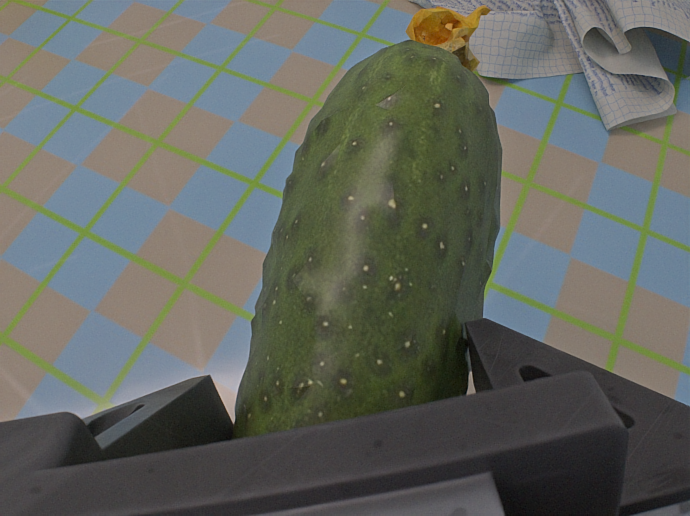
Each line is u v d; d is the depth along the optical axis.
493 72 0.310
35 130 0.309
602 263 0.261
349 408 0.087
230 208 0.279
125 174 0.291
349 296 0.090
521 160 0.292
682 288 0.254
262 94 0.317
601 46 0.303
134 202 0.282
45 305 0.255
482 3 0.345
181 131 0.305
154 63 0.333
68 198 0.284
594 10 0.312
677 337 0.242
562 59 0.327
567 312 0.249
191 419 0.090
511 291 0.255
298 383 0.090
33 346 0.245
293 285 0.096
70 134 0.306
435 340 0.094
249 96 0.317
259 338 0.103
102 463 0.050
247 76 0.325
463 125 0.102
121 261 0.266
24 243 0.271
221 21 0.351
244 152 0.297
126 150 0.299
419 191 0.095
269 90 0.319
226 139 0.301
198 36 0.344
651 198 0.279
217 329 0.248
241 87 0.321
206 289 0.258
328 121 0.108
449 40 0.133
